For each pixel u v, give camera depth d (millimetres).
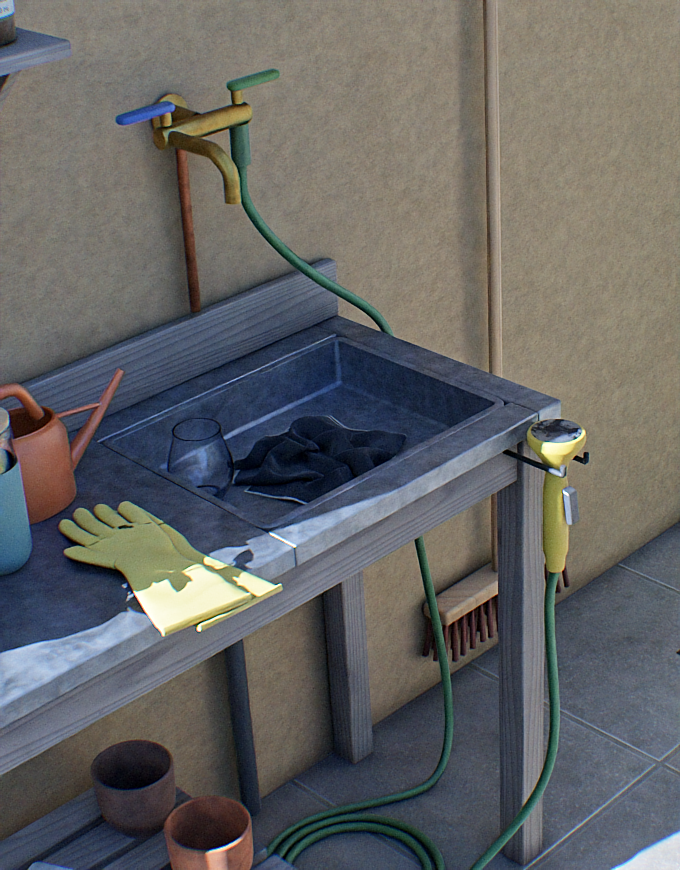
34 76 2016
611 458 3242
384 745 2861
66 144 2082
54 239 2111
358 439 2292
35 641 1759
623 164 2992
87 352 2205
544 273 2909
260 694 2665
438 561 2919
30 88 2017
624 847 2606
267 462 2199
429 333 2723
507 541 2329
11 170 2031
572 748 2838
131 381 2245
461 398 2290
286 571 1927
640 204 3068
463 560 2973
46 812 2382
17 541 1859
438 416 2337
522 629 2373
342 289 2382
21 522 1860
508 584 2359
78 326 2181
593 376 3113
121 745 2287
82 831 2278
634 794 2722
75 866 2201
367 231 2544
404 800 2727
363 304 2413
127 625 1785
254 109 2302
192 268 2263
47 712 1746
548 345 2978
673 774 2765
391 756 2833
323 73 2380
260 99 2305
